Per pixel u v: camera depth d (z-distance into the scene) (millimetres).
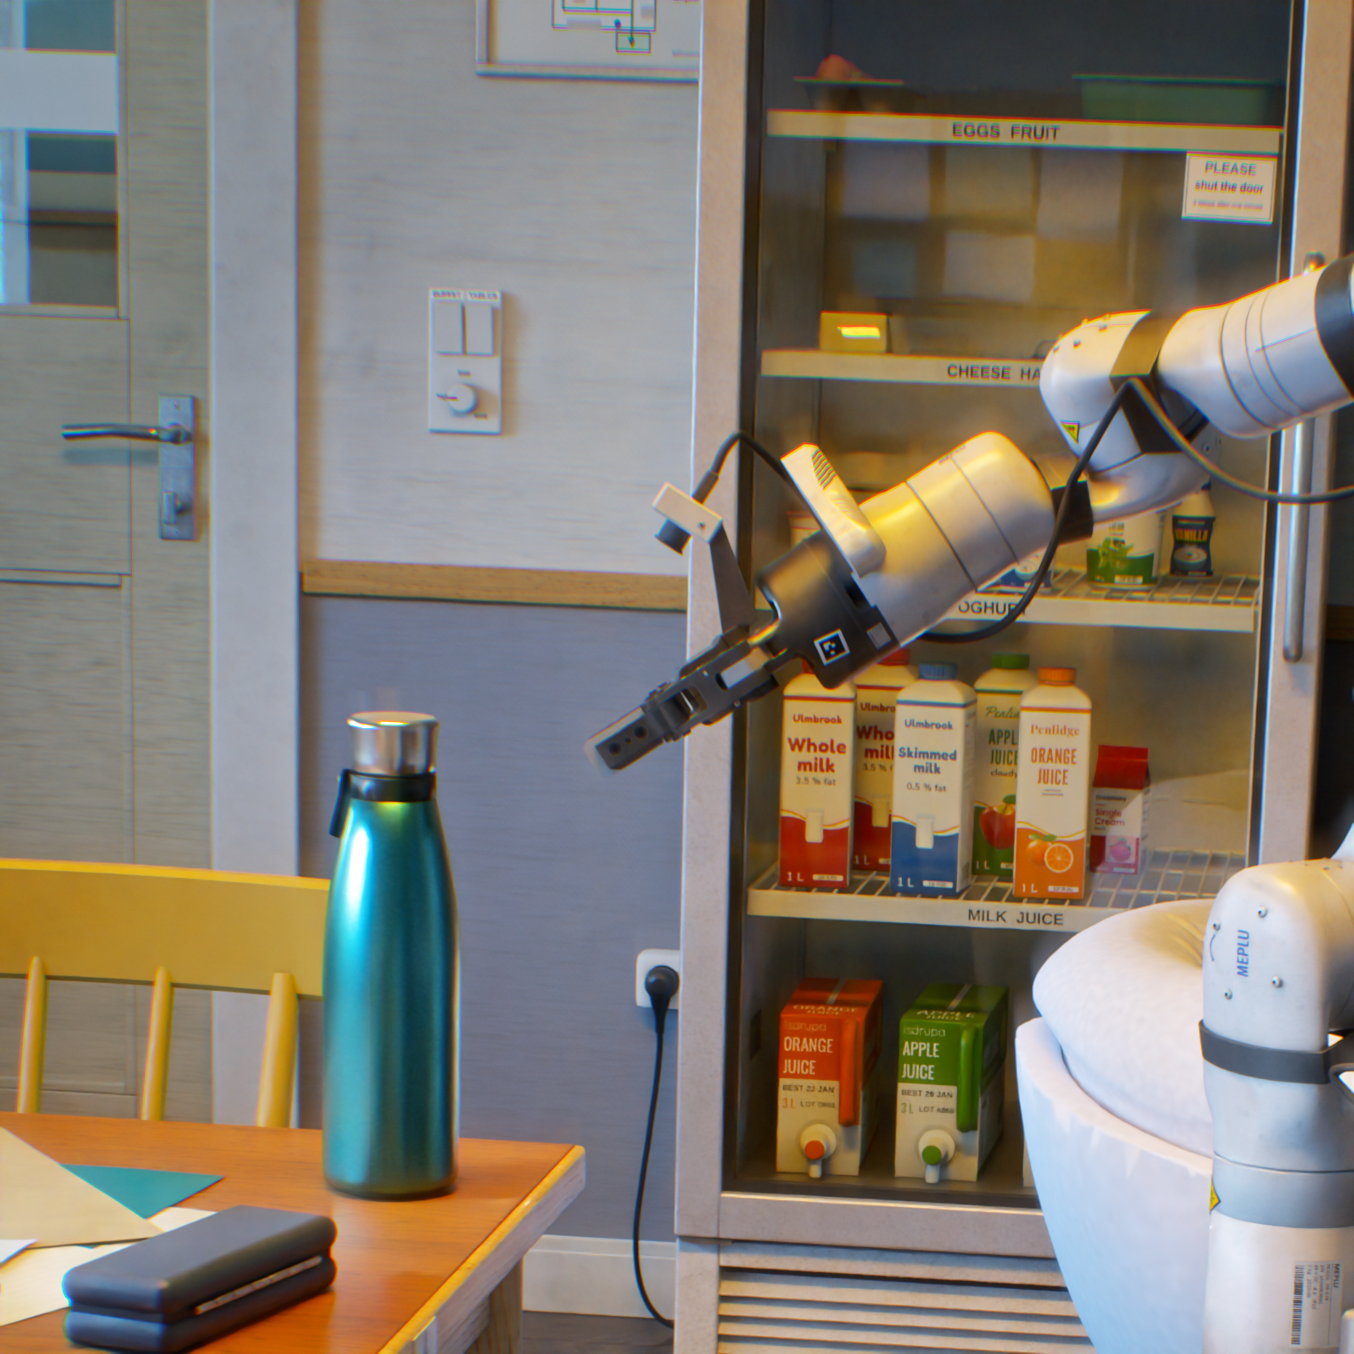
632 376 4482
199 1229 1854
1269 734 3803
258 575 4559
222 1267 1798
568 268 4463
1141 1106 3107
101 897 2485
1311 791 3869
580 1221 4703
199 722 4696
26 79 4568
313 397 4522
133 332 4603
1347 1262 2074
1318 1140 2050
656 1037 4646
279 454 4526
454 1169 2103
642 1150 4677
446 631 4566
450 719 4588
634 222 4445
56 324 4610
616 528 4521
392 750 2040
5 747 4737
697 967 3906
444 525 4540
